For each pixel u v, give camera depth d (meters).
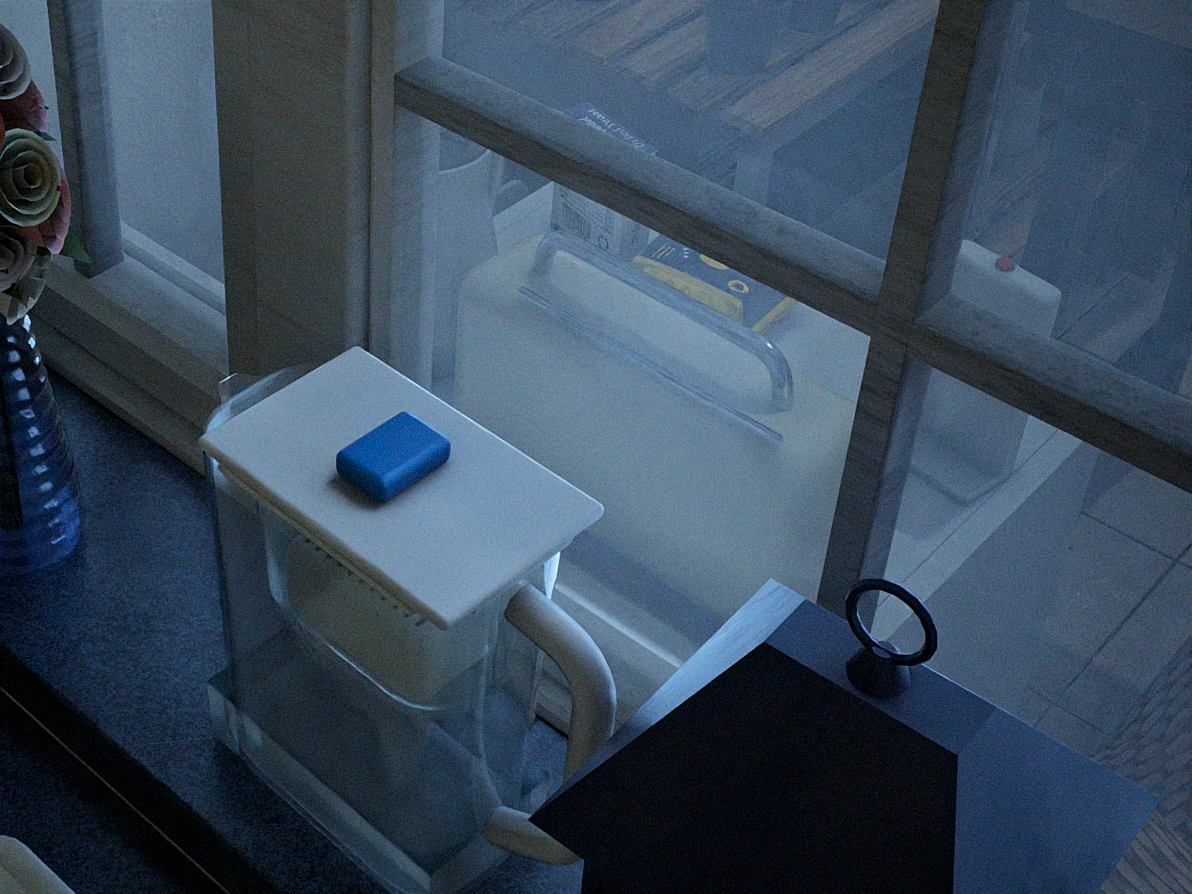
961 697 0.625
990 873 0.608
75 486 1.096
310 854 0.882
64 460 1.116
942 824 0.601
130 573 1.037
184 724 0.948
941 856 0.599
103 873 0.922
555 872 0.873
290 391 0.828
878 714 0.620
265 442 0.799
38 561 1.045
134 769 0.931
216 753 0.932
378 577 0.735
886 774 0.614
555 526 0.755
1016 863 0.618
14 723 1.000
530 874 0.872
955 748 0.607
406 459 0.770
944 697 0.625
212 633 0.999
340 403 0.821
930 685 0.629
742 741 0.641
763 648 0.645
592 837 0.658
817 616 0.656
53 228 0.814
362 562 0.741
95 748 0.956
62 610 1.014
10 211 0.778
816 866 0.617
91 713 0.954
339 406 0.819
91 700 0.961
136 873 0.921
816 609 0.658
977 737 0.612
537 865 0.876
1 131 0.761
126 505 1.083
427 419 0.811
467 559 0.740
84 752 0.970
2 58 0.773
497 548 0.745
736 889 0.629
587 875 0.689
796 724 0.633
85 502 1.085
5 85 0.781
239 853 0.884
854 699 0.625
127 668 0.979
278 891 0.868
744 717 0.642
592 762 0.681
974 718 0.617
